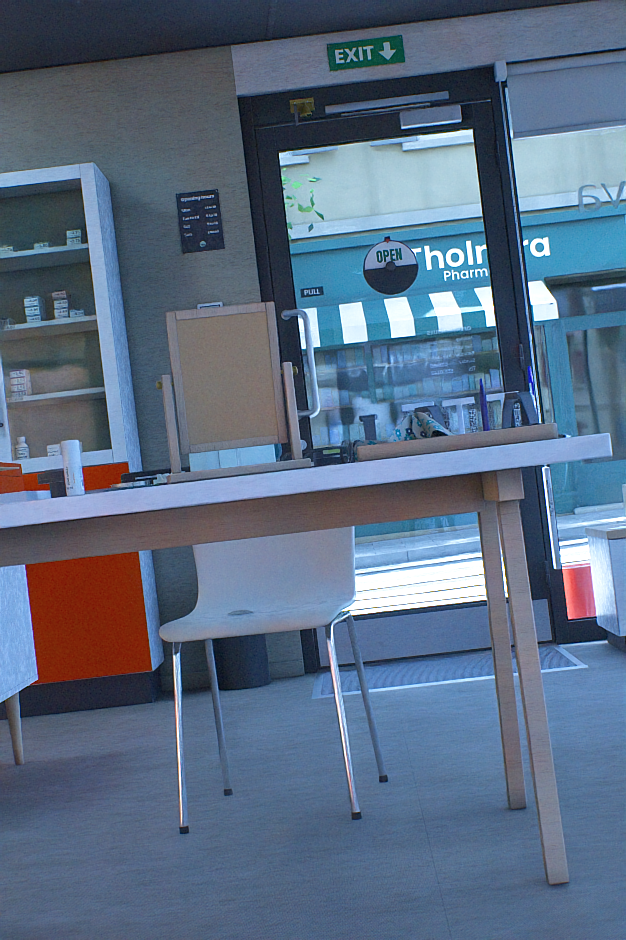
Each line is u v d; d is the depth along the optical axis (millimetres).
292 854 3399
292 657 6729
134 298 6759
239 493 2886
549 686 5511
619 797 3585
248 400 3010
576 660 6124
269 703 5934
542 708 2955
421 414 3238
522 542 3002
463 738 4635
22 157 6775
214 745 5060
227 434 3012
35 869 3548
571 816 3450
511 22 6736
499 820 3493
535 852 3166
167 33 6497
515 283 6769
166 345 6754
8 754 5399
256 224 6796
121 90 6769
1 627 4776
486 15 6739
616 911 2689
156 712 6058
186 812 3753
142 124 6766
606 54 6720
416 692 5760
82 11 6088
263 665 6525
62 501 2893
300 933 2781
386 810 3742
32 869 3551
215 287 6752
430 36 6743
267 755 4742
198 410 2999
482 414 3282
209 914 2982
